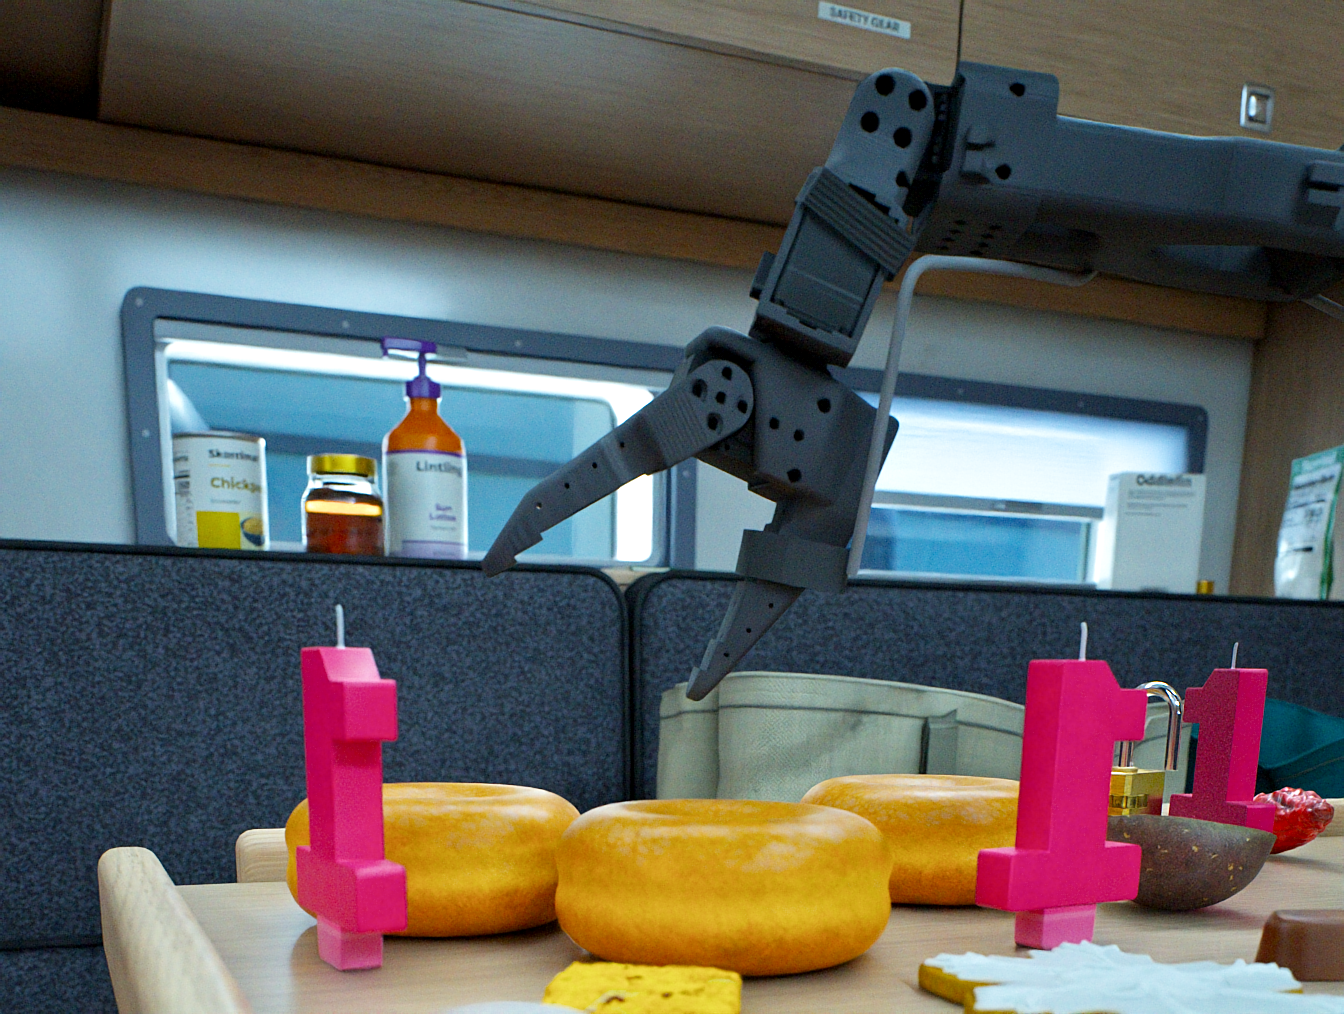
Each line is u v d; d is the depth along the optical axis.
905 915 0.462
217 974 0.274
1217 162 0.381
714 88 1.238
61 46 1.243
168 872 1.067
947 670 1.309
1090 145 0.383
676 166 1.430
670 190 1.501
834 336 0.386
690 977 0.317
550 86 1.239
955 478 1.764
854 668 1.271
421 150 1.396
